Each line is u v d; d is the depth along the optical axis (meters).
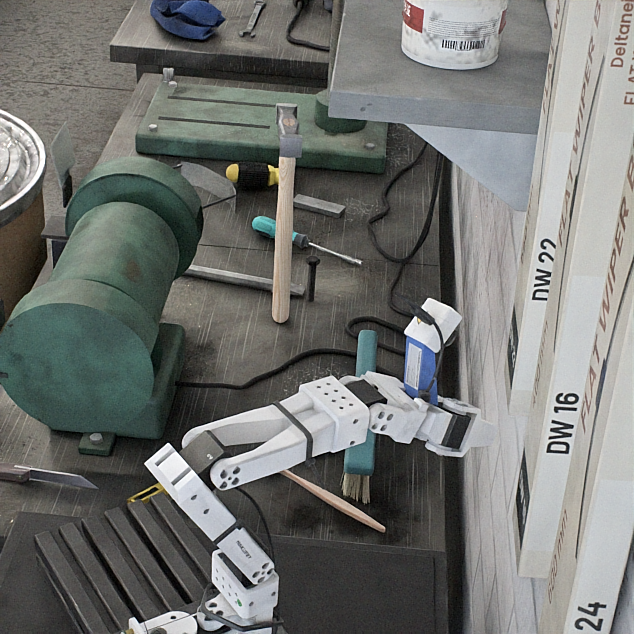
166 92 2.369
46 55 4.790
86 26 5.084
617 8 0.651
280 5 2.836
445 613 1.143
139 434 1.532
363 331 1.649
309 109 2.343
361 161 2.200
